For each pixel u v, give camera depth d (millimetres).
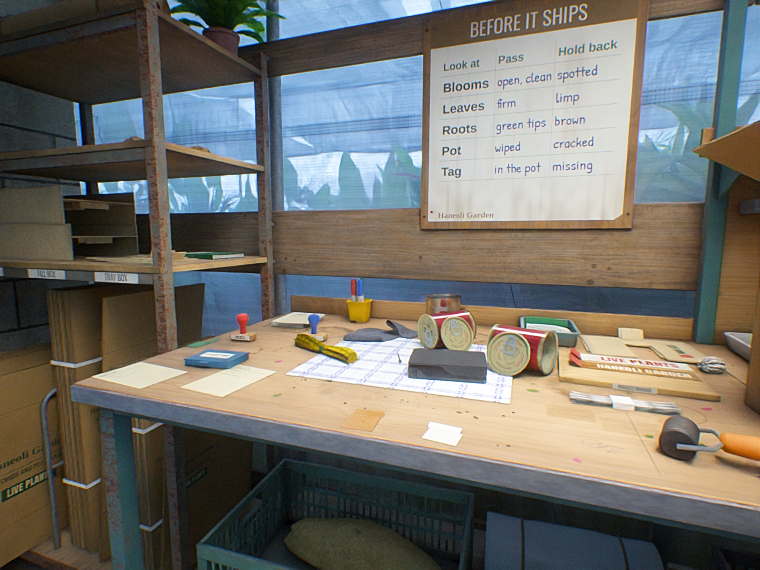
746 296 1040
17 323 1670
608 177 1163
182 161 1254
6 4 1589
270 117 1534
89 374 1360
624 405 677
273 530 1286
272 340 1114
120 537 848
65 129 1809
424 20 1282
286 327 1268
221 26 1378
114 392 758
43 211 1303
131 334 1321
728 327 1060
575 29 1148
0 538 1326
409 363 811
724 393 747
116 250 1555
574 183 1193
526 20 1186
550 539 1055
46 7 1194
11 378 1273
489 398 718
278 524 1313
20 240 1361
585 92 1157
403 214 1387
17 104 1637
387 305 1391
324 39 1410
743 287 1040
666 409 666
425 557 1107
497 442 571
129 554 861
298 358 954
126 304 1285
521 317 1222
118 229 1540
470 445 563
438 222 1340
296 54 1451
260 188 1475
